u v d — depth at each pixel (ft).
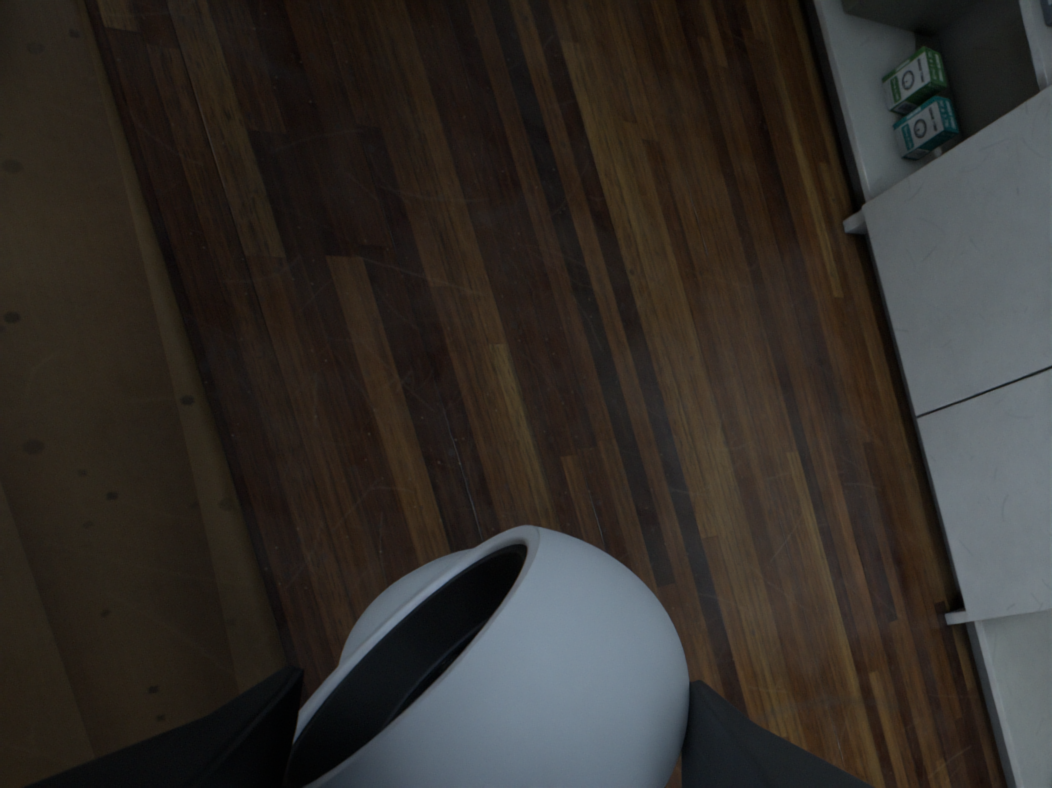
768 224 5.356
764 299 5.243
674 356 4.758
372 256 3.838
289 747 0.549
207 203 3.482
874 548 5.535
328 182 3.774
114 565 0.774
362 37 3.962
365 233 3.835
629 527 4.425
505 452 4.074
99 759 0.406
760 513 4.978
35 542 0.745
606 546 4.328
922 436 5.625
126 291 0.809
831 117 5.875
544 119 4.476
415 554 3.760
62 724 0.739
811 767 0.530
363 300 3.786
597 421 4.399
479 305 4.105
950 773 5.692
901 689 5.509
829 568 5.260
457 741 0.507
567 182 4.503
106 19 3.368
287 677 0.535
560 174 4.484
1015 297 4.999
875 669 5.387
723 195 5.159
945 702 5.759
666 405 4.677
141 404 0.803
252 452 3.446
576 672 0.544
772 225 5.377
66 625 0.749
